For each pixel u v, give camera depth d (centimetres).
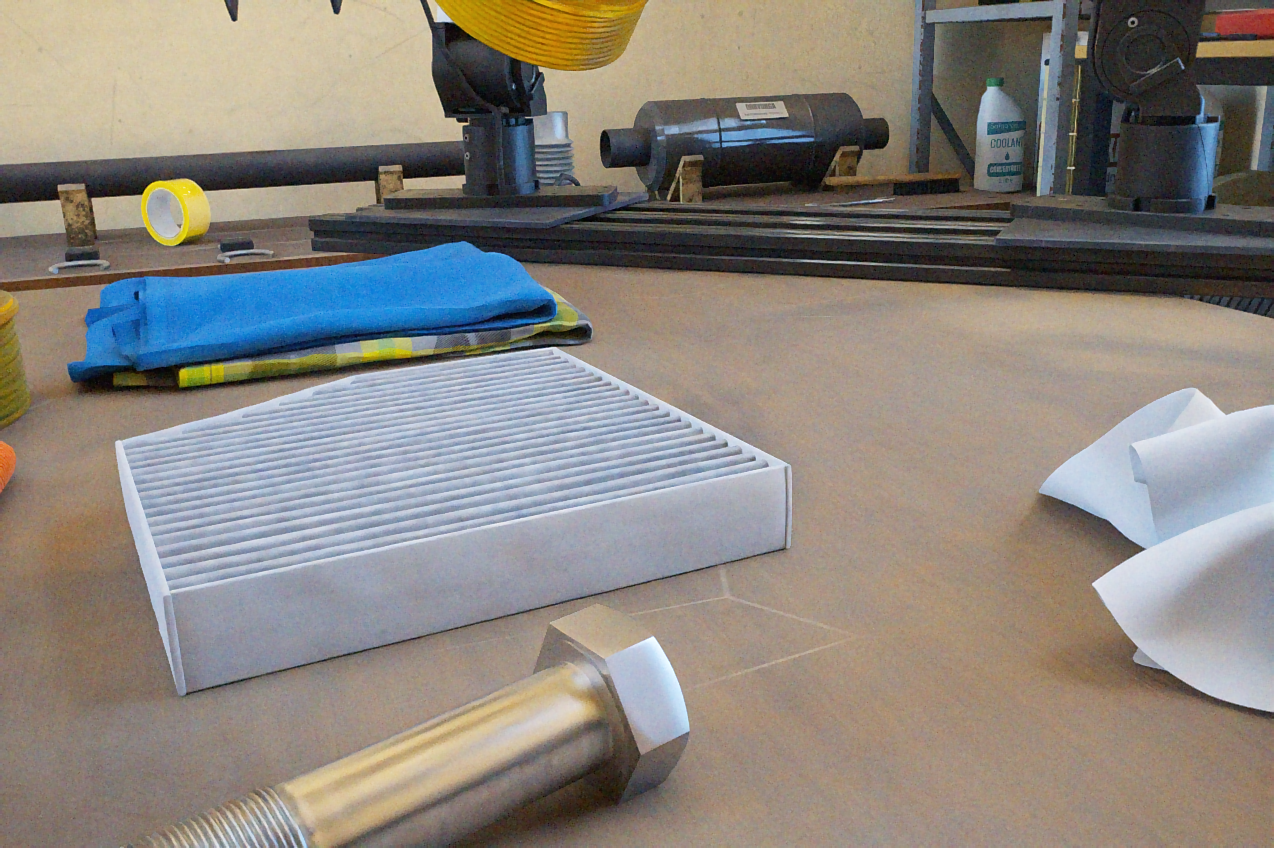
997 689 31.4
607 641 26.5
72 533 43.8
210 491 39.3
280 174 208.0
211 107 221.2
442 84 99.8
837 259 87.3
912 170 268.5
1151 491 34.7
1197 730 29.3
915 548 40.3
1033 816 26.2
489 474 40.0
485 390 50.4
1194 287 77.5
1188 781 27.3
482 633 35.3
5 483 47.3
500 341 68.1
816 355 65.7
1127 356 63.6
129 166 200.3
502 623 35.8
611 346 69.1
